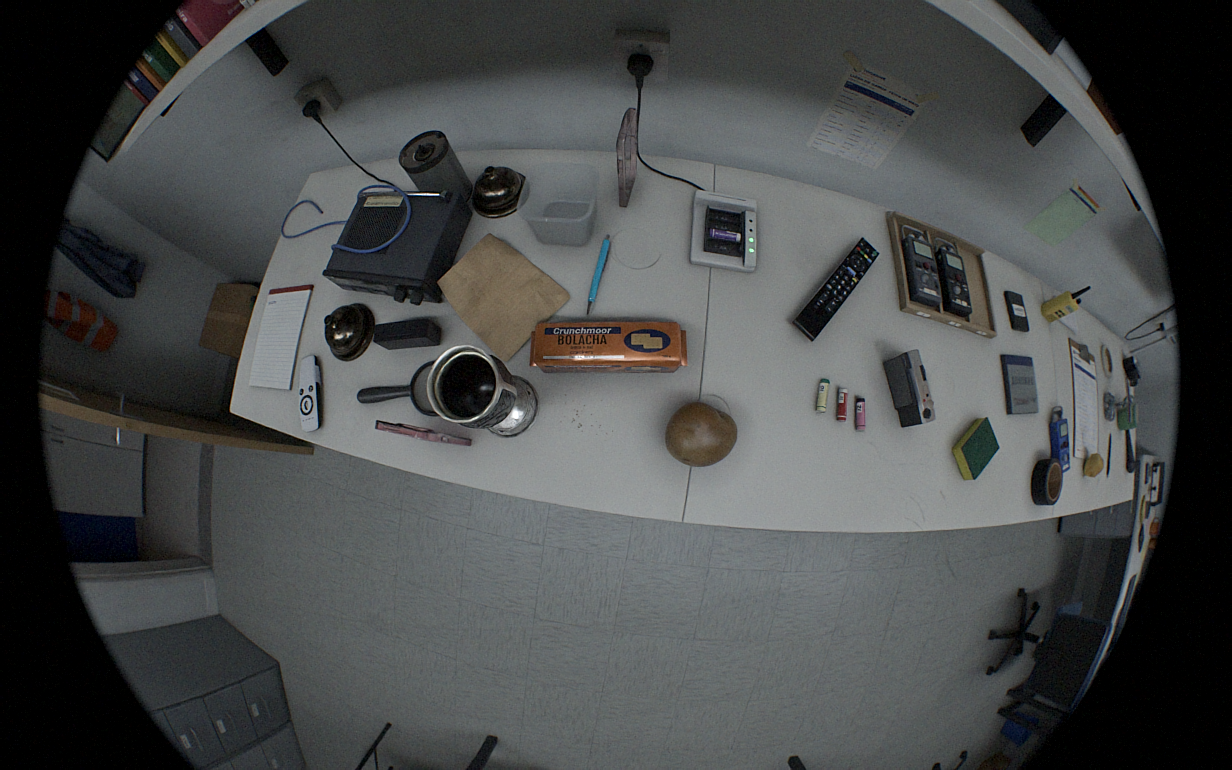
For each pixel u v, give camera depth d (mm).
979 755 815
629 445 548
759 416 547
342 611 1333
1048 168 303
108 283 626
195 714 488
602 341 518
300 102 457
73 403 274
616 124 602
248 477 1475
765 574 1312
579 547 1371
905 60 306
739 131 565
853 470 522
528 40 428
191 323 1283
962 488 498
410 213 559
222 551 1393
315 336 610
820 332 566
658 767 1138
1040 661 647
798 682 1197
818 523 510
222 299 1363
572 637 1299
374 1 309
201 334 1336
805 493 521
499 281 597
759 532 1347
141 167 446
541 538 1383
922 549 1271
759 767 1098
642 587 1330
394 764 1137
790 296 580
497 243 586
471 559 1375
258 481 1469
